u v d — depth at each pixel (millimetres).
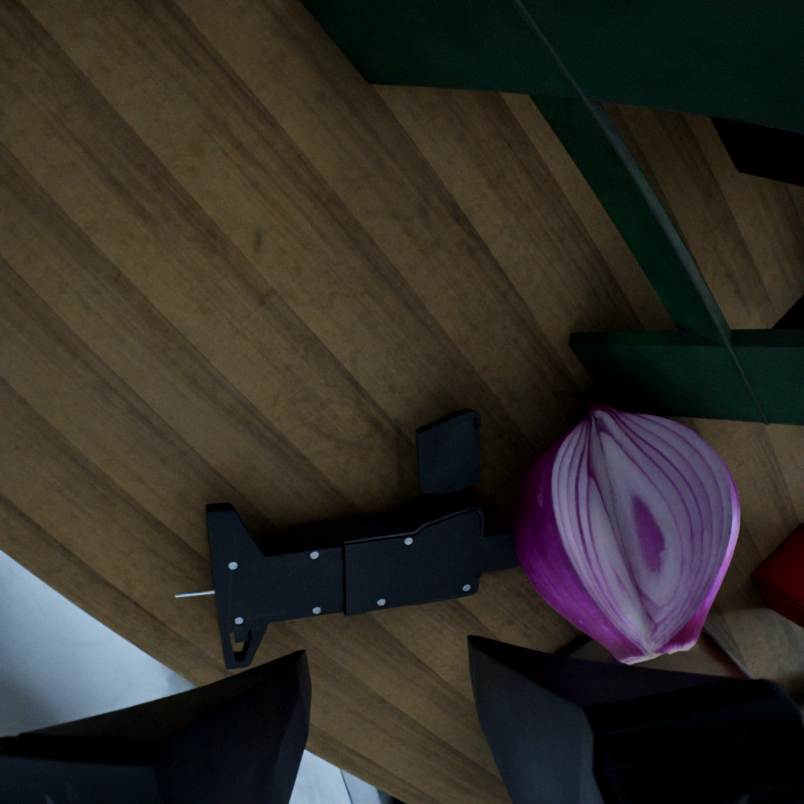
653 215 151
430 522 232
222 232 196
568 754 93
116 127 178
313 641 256
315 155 196
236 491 226
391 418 232
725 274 250
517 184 216
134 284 194
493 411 242
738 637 334
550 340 239
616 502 226
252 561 218
